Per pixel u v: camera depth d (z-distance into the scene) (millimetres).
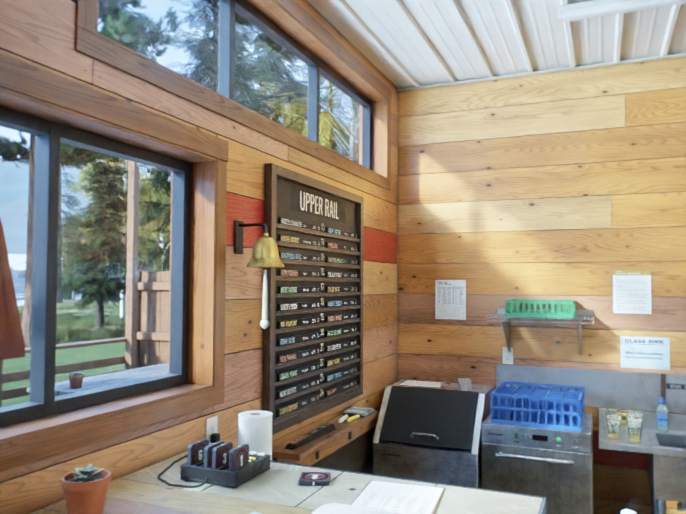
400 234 4606
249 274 2661
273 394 2765
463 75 4337
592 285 4062
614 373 3989
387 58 4021
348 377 3599
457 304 4401
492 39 3701
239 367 2583
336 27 3540
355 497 1753
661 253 3912
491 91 4362
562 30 3566
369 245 4046
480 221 4361
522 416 3586
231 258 2533
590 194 4086
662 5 3055
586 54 3933
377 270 4181
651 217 3941
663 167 3924
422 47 3832
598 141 4078
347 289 3620
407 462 3791
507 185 4297
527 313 3817
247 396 2640
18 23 1615
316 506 1680
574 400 3473
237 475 1823
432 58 4017
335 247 3461
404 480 1908
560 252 4148
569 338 4108
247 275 2646
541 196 4207
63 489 1570
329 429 3158
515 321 3834
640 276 3951
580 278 4092
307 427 3172
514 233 4268
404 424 3888
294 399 3014
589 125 4103
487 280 4328
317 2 3228
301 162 3133
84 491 1548
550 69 4208
